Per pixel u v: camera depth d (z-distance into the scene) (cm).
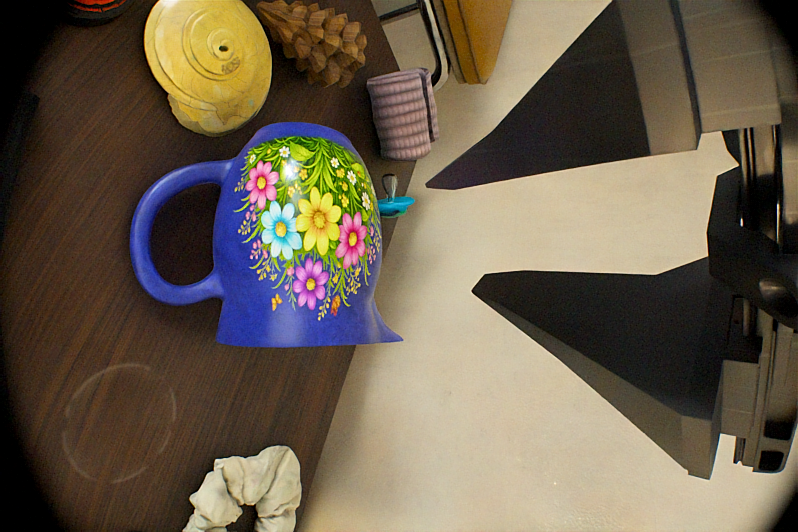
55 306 15.3
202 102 20.1
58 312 15.4
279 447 27.6
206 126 21.3
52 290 15.1
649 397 8.2
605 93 5.2
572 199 49.1
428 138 39.1
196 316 22.3
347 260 19.8
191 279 21.9
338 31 25.6
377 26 39.1
